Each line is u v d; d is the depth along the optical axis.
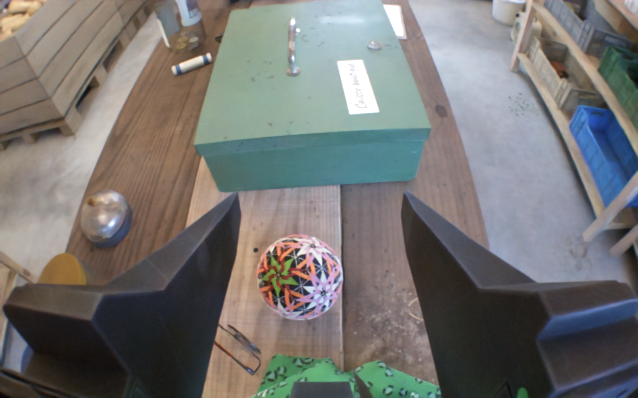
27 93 1.590
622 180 1.318
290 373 0.362
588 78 1.561
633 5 0.805
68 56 1.758
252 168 0.450
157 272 0.080
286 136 0.404
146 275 0.079
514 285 0.072
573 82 1.706
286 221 0.470
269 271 0.350
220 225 0.106
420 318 0.392
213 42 0.720
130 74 2.236
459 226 0.450
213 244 0.101
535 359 0.050
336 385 0.058
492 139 1.699
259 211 0.481
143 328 0.066
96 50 2.059
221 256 0.108
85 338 0.052
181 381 0.082
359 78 0.449
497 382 0.063
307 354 0.381
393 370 0.356
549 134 1.709
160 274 0.080
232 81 0.464
